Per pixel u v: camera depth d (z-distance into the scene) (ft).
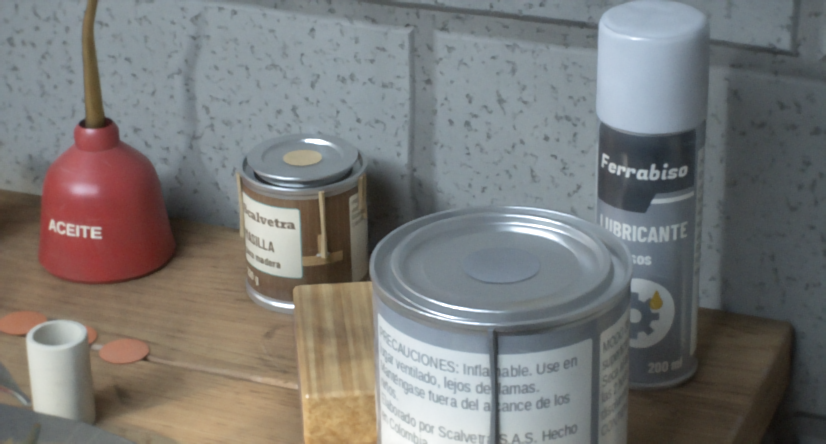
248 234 3.618
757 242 3.554
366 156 3.779
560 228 2.979
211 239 3.883
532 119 3.621
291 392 3.385
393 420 2.884
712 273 3.610
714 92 3.473
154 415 3.330
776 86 3.427
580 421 2.824
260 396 3.376
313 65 3.744
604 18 3.190
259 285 3.634
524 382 2.765
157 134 3.934
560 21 3.526
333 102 3.759
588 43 3.523
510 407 2.779
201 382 3.419
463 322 2.732
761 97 3.445
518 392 2.770
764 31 3.397
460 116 3.672
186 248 3.852
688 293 3.323
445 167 3.726
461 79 3.642
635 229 3.253
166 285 3.724
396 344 2.822
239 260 3.805
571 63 3.550
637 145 3.193
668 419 3.290
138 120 3.938
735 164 3.511
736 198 3.535
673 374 3.367
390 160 3.763
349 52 3.705
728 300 3.619
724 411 3.309
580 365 2.787
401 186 3.777
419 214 3.786
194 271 3.770
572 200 3.656
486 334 2.736
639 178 3.215
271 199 3.539
